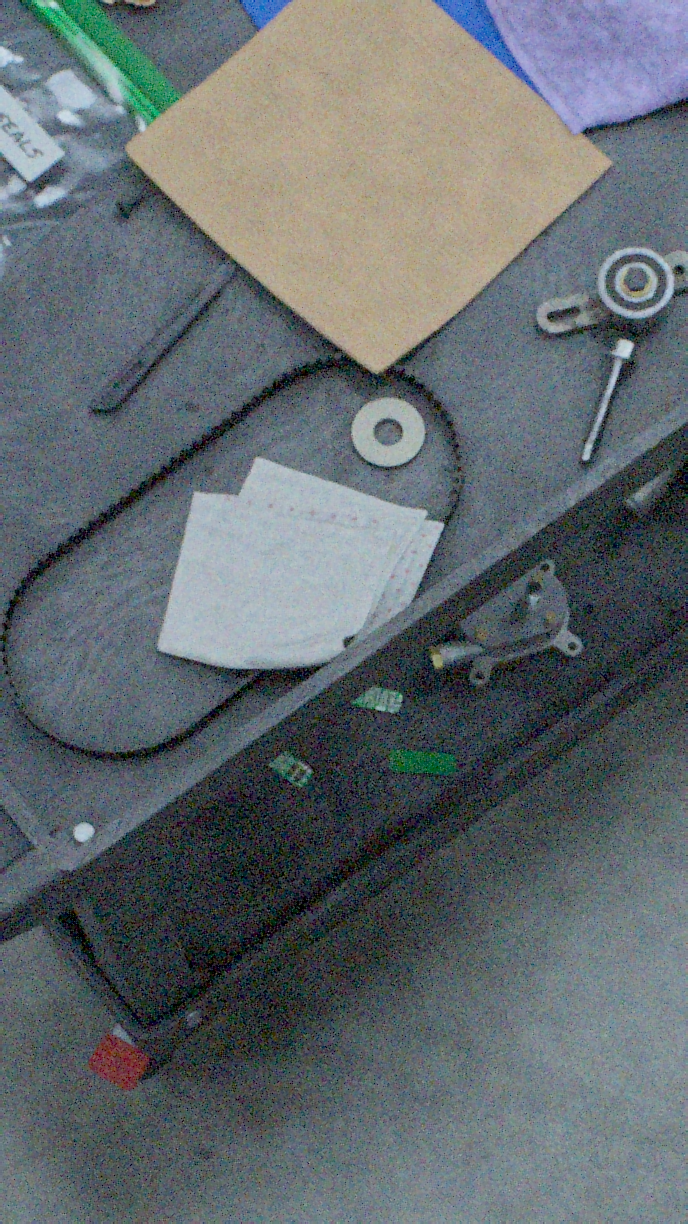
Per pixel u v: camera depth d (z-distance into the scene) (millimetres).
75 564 2403
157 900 2541
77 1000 3110
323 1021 3108
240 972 2871
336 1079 3094
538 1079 3096
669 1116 3089
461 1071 3097
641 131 2497
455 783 2985
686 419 2368
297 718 2339
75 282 2460
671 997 3118
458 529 2414
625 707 3013
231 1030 3105
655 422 2437
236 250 2455
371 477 2423
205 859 2964
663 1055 3104
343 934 3130
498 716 3002
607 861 3152
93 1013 3107
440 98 2495
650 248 2473
